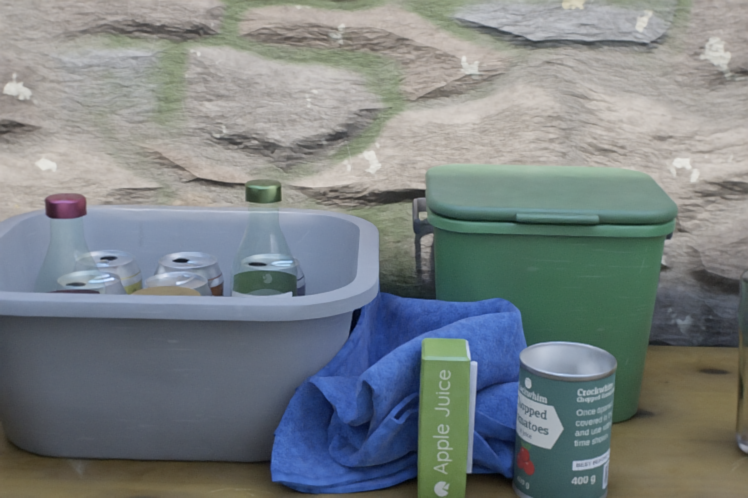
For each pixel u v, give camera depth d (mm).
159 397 1013
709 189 1302
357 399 964
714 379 1244
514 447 1028
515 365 1048
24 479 1001
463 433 956
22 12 1275
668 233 1077
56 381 1008
